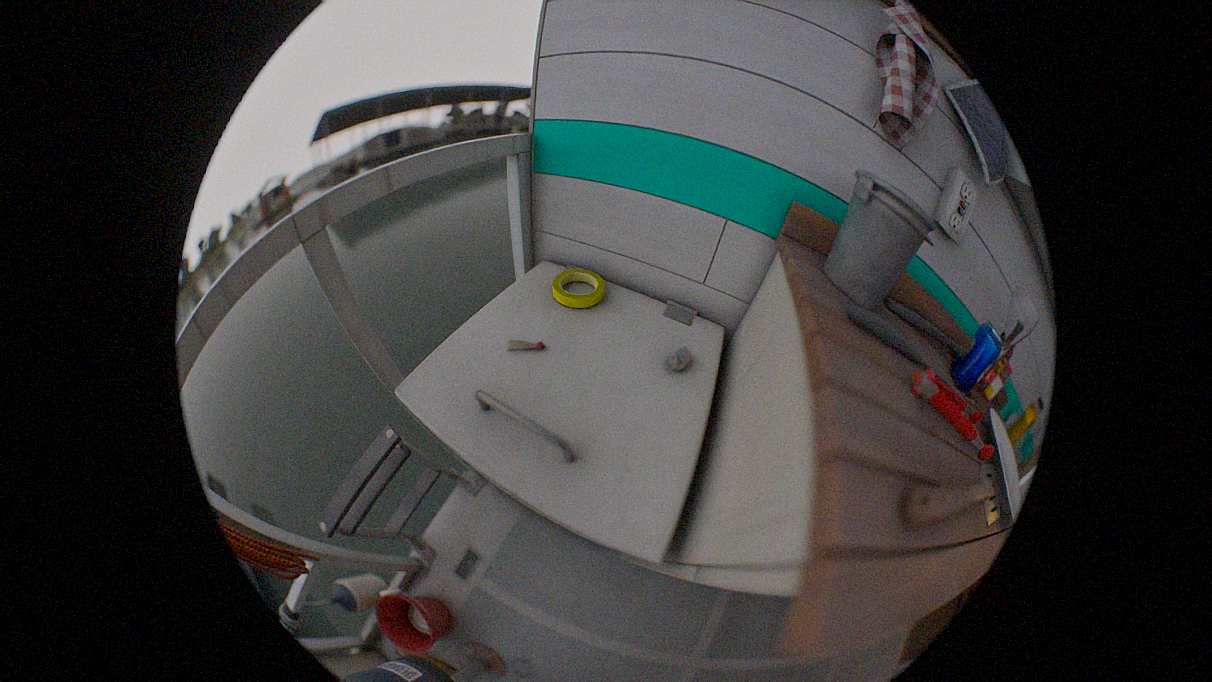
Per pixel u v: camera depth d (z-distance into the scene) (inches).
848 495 3.20
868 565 1.99
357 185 7.15
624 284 23.21
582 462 11.86
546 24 9.74
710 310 21.10
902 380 5.97
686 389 15.80
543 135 16.73
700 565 7.73
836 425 4.41
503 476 10.65
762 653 13.23
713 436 15.00
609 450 12.50
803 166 11.29
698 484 13.19
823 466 4.14
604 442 12.78
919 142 5.15
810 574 2.54
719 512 8.81
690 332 19.59
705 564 7.12
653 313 20.58
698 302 21.14
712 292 19.99
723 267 18.27
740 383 14.34
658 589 22.97
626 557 19.49
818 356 6.28
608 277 23.45
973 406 5.15
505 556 23.74
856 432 4.28
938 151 4.32
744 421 11.27
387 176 8.57
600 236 21.06
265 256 3.48
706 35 8.09
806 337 7.44
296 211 4.47
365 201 8.04
